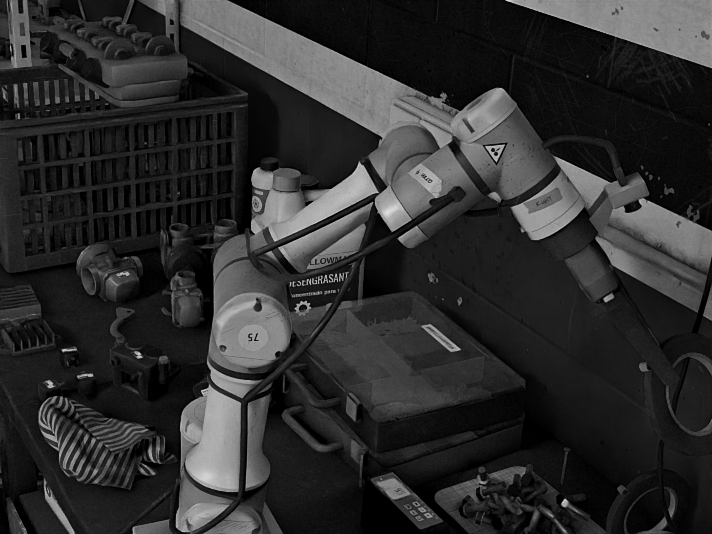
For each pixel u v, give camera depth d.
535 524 1.474
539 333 1.704
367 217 1.179
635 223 1.485
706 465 1.450
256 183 2.239
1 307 1.945
